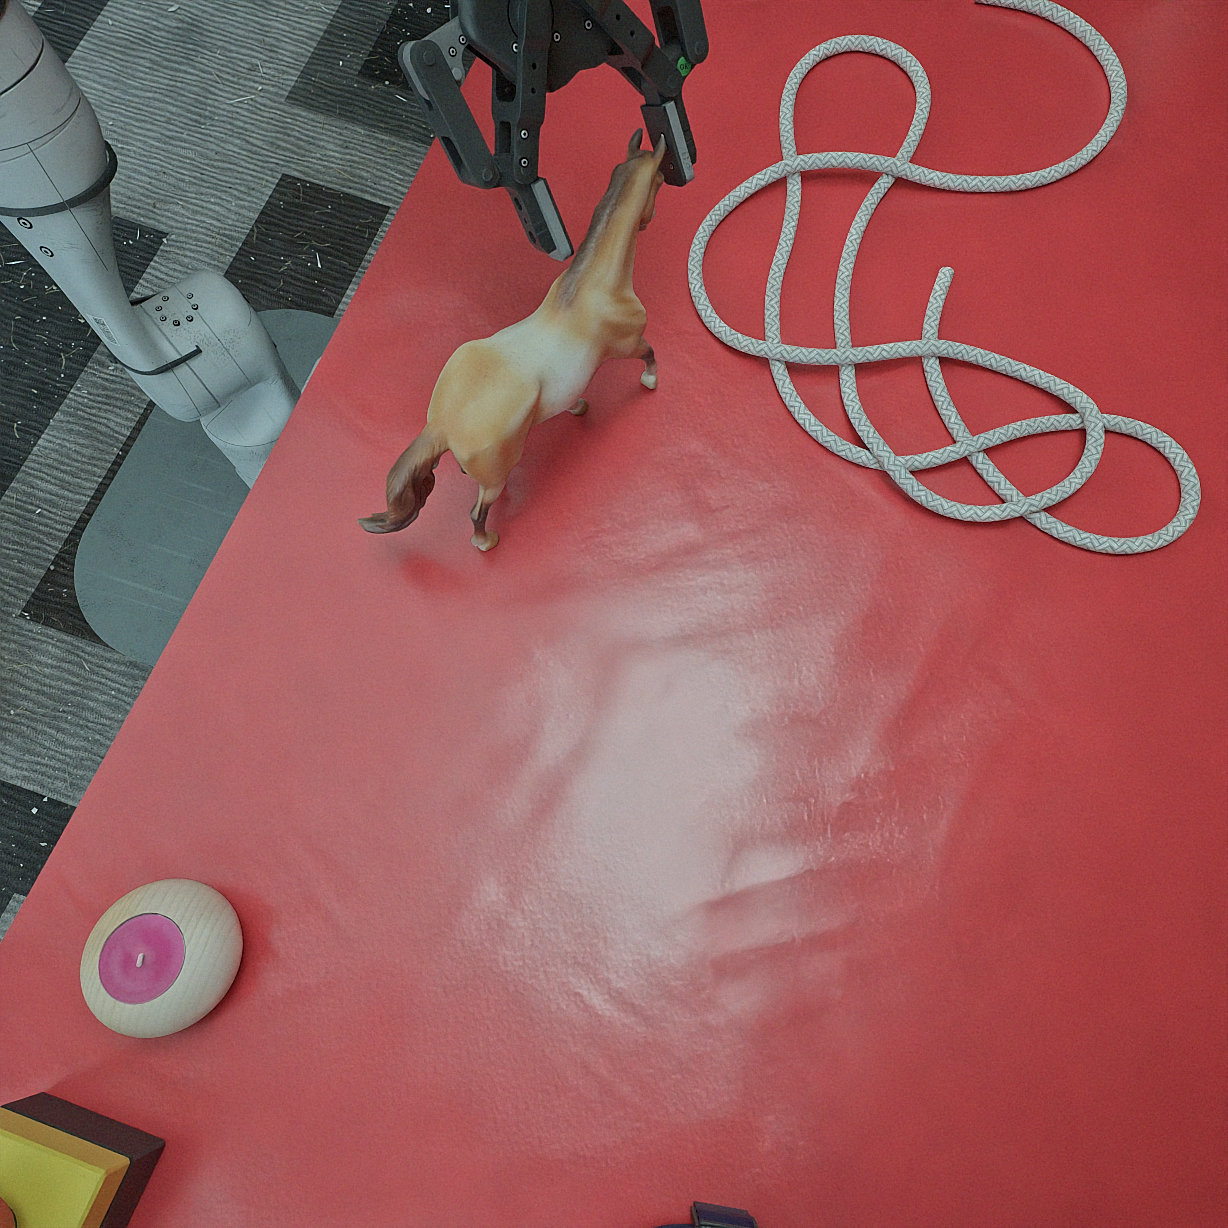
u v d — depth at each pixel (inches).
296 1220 16.79
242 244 58.73
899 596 20.61
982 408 22.16
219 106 62.25
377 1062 17.59
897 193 24.21
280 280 57.89
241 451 31.92
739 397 22.27
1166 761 19.44
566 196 24.19
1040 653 20.19
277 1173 17.02
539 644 20.25
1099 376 22.43
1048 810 19.10
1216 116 24.93
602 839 18.90
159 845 18.88
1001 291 23.22
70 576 51.52
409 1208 16.84
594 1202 16.86
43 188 21.94
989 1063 17.60
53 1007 17.93
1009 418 22.07
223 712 19.76
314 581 20.73
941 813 19.08
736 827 18.98
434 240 23.74
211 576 20.76
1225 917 18.45
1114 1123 17.30
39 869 46.48
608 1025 17.78
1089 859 18.79
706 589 20.67
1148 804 19.15
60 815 47.32
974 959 18.18
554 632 20.34
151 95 62.48
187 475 40.35
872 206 23.65
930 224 23.89
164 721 19.70
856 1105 17.36
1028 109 25.06
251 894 18.57
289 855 18.81
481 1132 17.21
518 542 21.04
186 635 20.32
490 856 18.79
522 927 18.35
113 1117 17.33
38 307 57.14
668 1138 17.18
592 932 18.32
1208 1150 17.18
